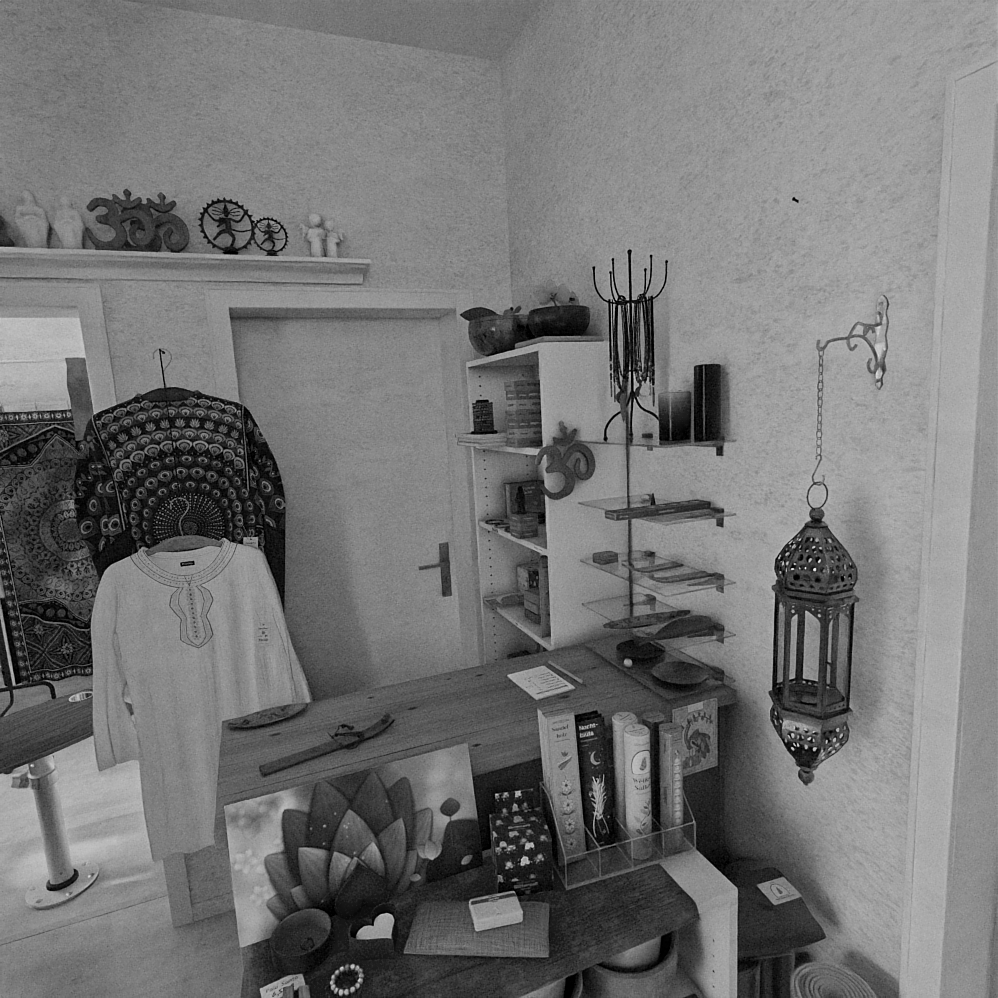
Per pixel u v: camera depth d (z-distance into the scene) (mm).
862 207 1037
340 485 2418
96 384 1892
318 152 2055
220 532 2030
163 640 1931
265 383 2273
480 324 1880
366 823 1092
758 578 1345
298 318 2288
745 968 1180
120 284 1896
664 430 1412
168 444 1937
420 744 1263
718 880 1096
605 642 1704
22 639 4277
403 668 2608
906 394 1002
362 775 1098
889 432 1036
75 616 4344
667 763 1140
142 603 1893
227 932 2145
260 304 2034
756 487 1322
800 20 1106
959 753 983
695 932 1176
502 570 2270
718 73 1295
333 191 2087
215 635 2001
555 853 1152
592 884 1102
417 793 1128
